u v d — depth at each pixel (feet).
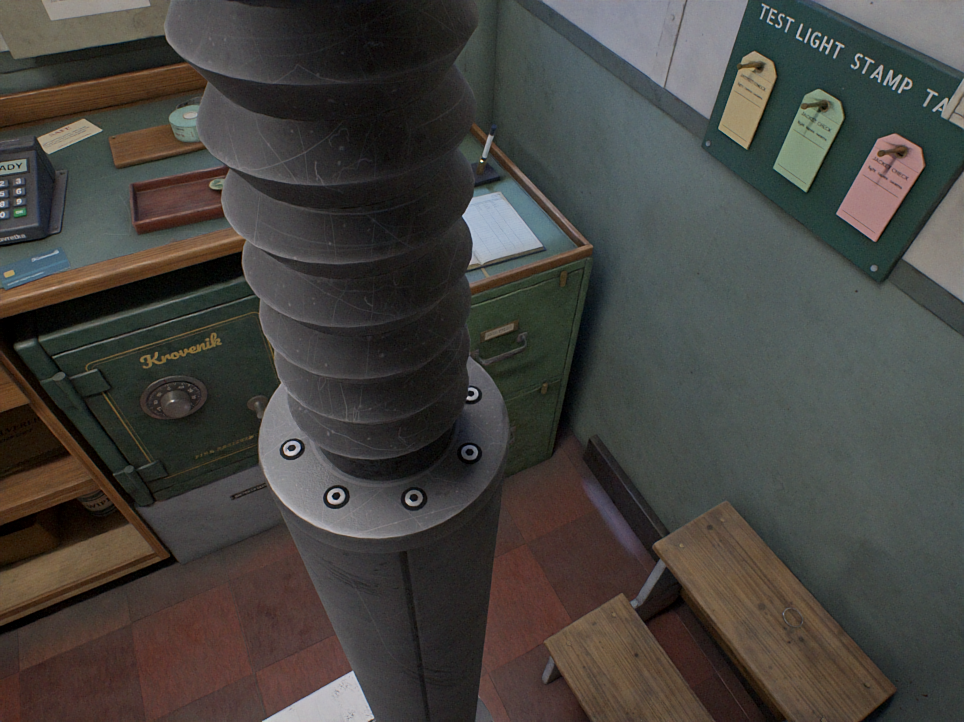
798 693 3.224
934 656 3.042
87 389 3.393
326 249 0.253
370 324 0.284
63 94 3.717
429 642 0.554
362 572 0.426
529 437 5.293
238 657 4.620
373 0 0.196
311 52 0.196
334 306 0.280
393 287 0.282
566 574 5.086
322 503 0.397
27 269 2.913
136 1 3.384
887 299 2.644
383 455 0.368
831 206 2.676
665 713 3.785
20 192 3.026
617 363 4.815
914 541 2.924
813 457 3.320
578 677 3.904
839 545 3.360
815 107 2.569
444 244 0.297
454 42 0.217
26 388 3.219
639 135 3.711
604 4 3.599
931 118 2.211
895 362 2.708
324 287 0.278
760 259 3.198
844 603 3.470
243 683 4.507
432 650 0.574
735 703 4.501
